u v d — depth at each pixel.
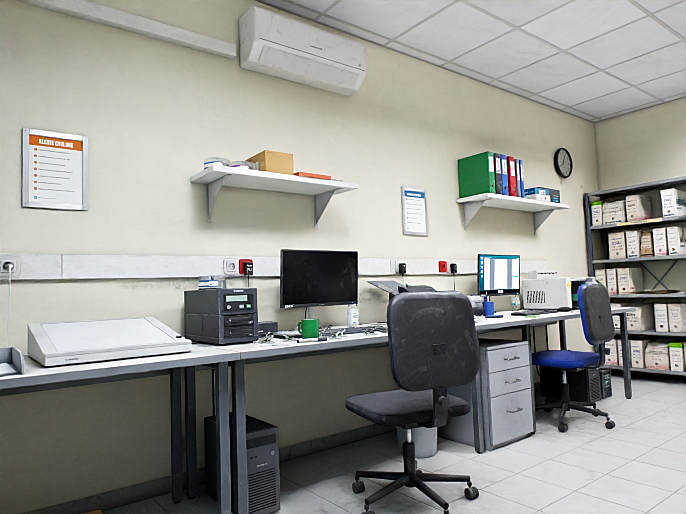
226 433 1.946
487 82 4.295
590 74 4.207
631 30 3.496
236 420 1.977
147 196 2.505
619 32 3.518
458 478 2.268
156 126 2.558
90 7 2.359
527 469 2.601
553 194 4.474
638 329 4.778
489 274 3.853
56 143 2.270
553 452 2.848
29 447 2.128
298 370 2.967
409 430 2.261
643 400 3.998
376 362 3.340
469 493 2.248
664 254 4.614
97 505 2.260
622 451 2.822
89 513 2.002
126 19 2.456
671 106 4.907
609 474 2.494
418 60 3.815
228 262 2.708
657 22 3.393
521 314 3.491
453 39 3.531
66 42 2.331
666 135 4.939
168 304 2.530
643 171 5.101
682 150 4.828
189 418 2.392
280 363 2.897
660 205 4.974
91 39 2.398
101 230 2.364
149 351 1.869
